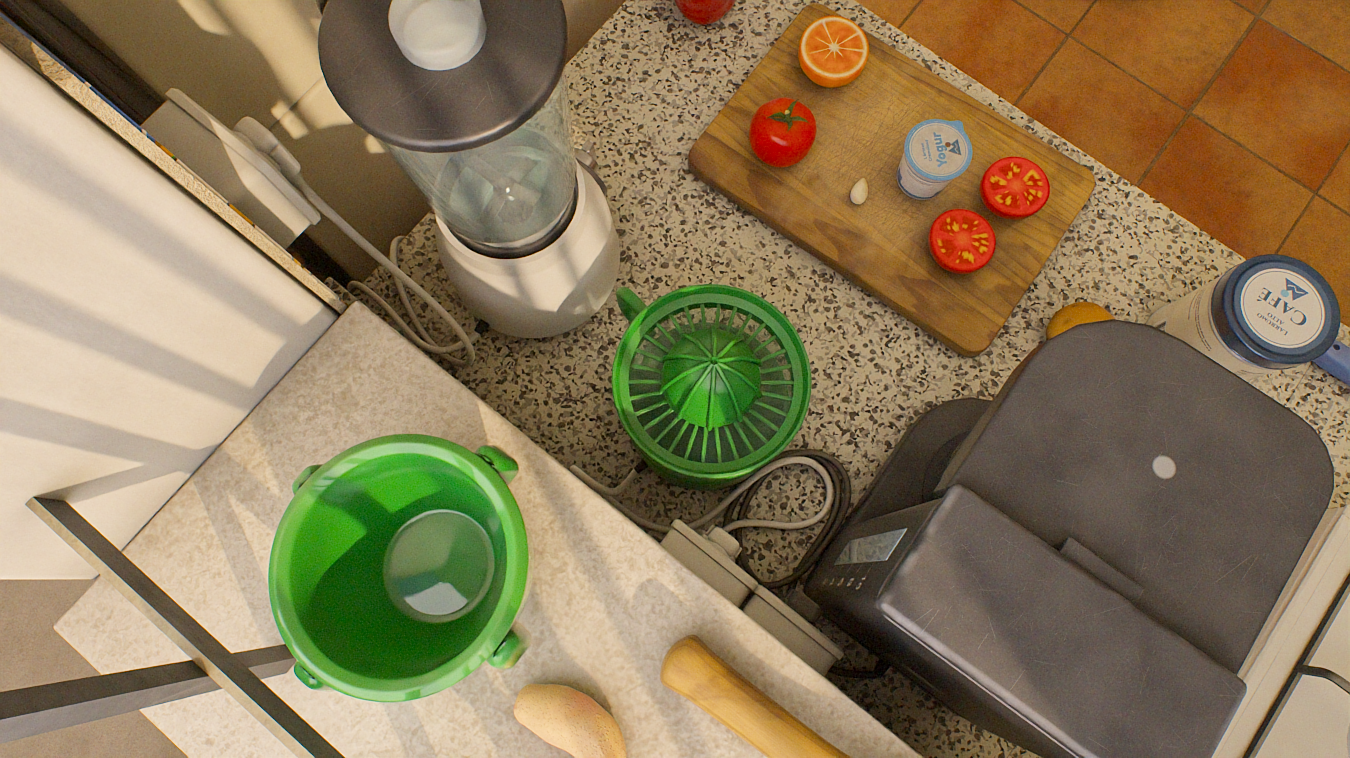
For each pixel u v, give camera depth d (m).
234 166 0.462
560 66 0.495
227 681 0.401
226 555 0.514
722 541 0.648
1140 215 0.874
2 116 0.289
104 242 0.358
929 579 0.470
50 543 0.456
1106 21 1.989
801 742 0.460
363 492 0.461
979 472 0.501
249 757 0.487
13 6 1.070
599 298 0.813
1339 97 1.944
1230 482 0.500
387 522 0.487
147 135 0.347
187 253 0.403
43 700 0.300
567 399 0.824
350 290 0.879
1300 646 0.707
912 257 0.838
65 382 0.391
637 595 0.510
